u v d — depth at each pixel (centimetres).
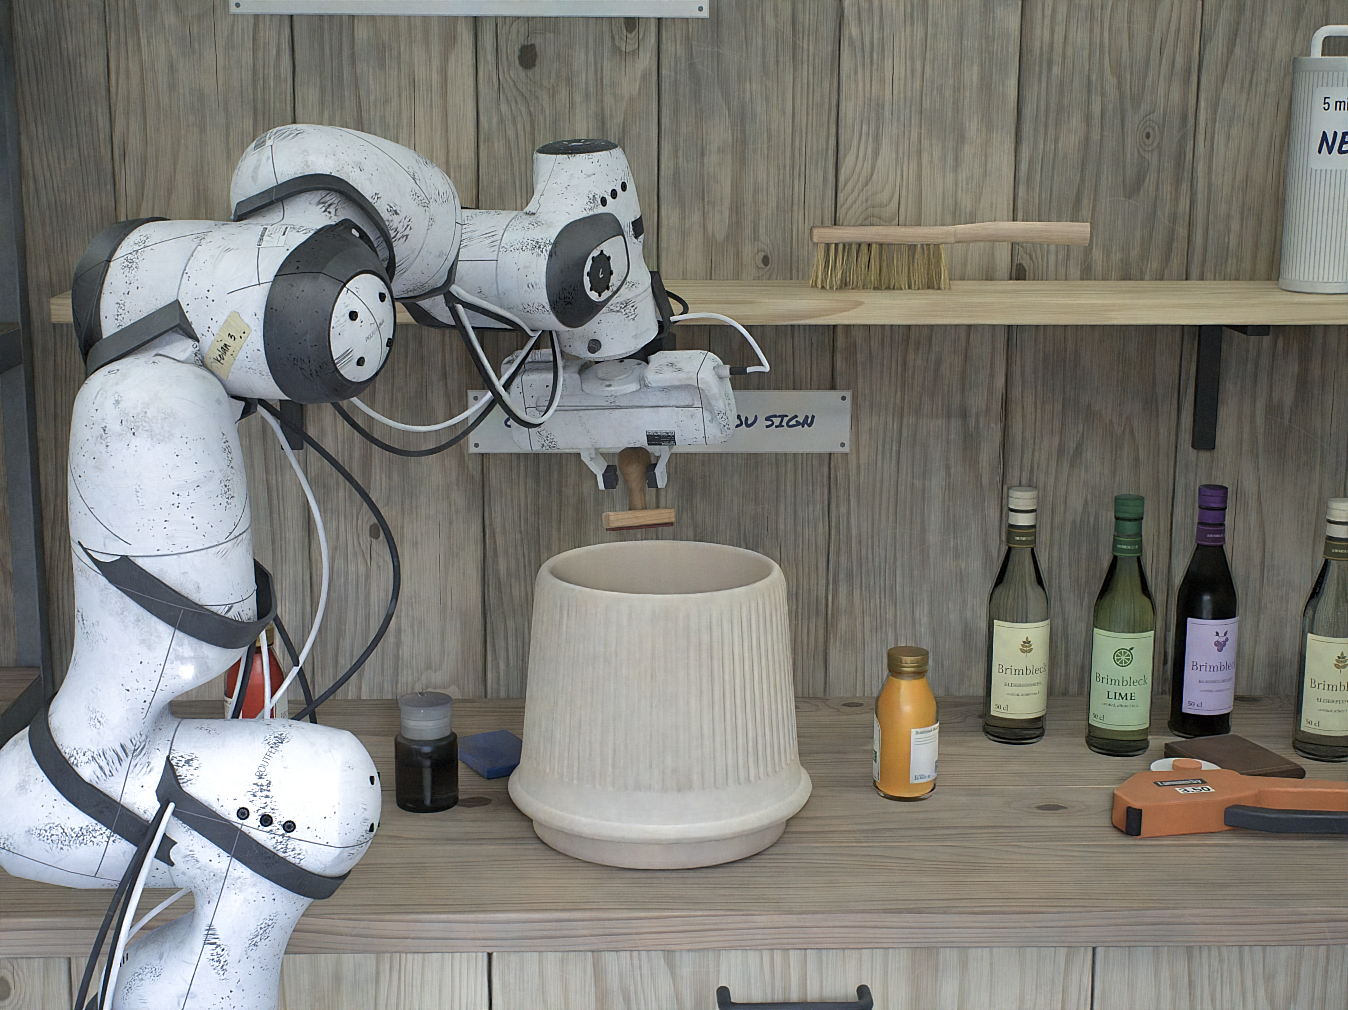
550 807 178.8
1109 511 226.1
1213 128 217.8
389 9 212.1
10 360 209.2
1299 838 185.9
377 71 213.5
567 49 213.8
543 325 163.1
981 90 216.1
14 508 220.0
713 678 174.5
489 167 216.0
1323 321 202.2
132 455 120.8
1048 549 226.8
